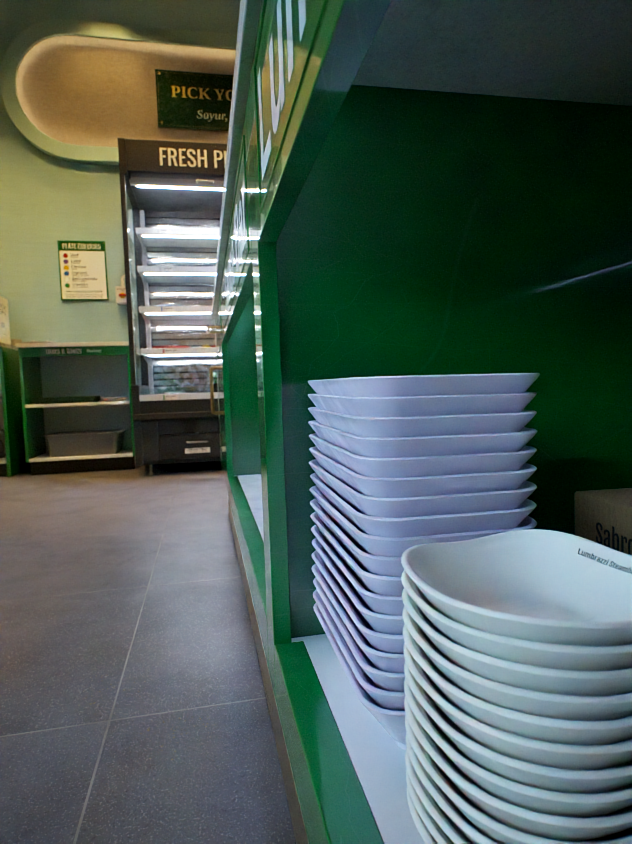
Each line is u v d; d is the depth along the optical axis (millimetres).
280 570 539
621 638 208
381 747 382
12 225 3822
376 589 348
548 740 210
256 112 472
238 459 1630
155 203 3715
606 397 610
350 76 247
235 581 1445
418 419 327
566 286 593
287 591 542
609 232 600
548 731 205
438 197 559
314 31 241
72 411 3938
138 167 3220
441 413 336
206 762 743
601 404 610
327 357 545
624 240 604
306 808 378
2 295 3833
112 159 3871
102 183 3922
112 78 3894
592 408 608
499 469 347
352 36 219
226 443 1612
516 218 577
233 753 759
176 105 3964
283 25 324
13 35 3758
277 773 717
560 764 210
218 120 4028
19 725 842
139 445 3308
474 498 339
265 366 525
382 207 547
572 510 610
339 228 540
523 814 208
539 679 204
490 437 338
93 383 3956
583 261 595
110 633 1156
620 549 439
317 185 533
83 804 675
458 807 238
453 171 560
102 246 3934
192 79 3976
